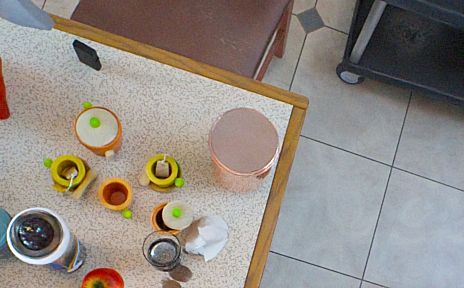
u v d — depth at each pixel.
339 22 1.913
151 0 1.303
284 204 1.801
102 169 0.978
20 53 0.977
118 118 0.926
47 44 0.987
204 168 1.009
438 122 1.931
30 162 0.958
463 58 1.801
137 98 1.003
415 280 1.846
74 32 0.998
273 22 1.359
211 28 1.320
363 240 1.832
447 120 1.938
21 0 0.778
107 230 0.966
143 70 1.012
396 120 1.905
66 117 0.978
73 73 0.989
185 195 0.997
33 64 0.979
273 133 0.914
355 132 1.874
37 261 0.791
